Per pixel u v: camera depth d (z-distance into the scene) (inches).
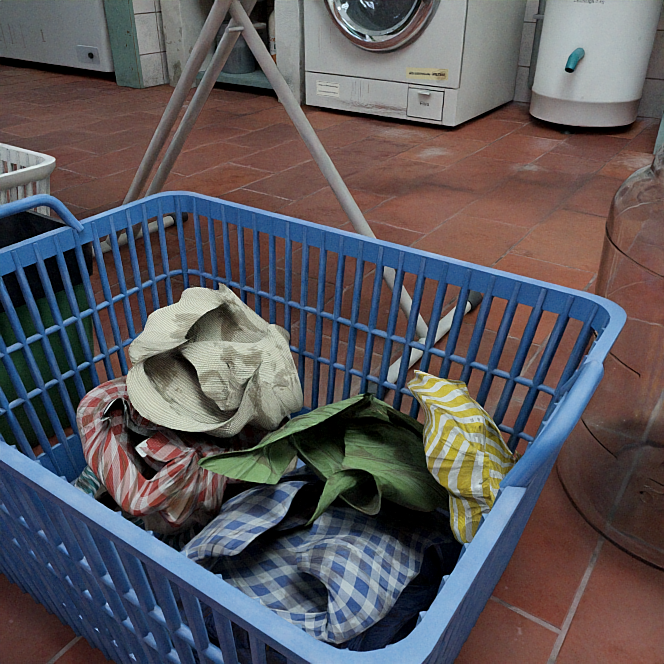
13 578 23.23
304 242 27.13
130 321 29.71
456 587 11.63
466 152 75.59
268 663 20.00
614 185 65.31
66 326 27.19
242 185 64.84
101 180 66.04
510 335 39.99
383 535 20.98
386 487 20.05
